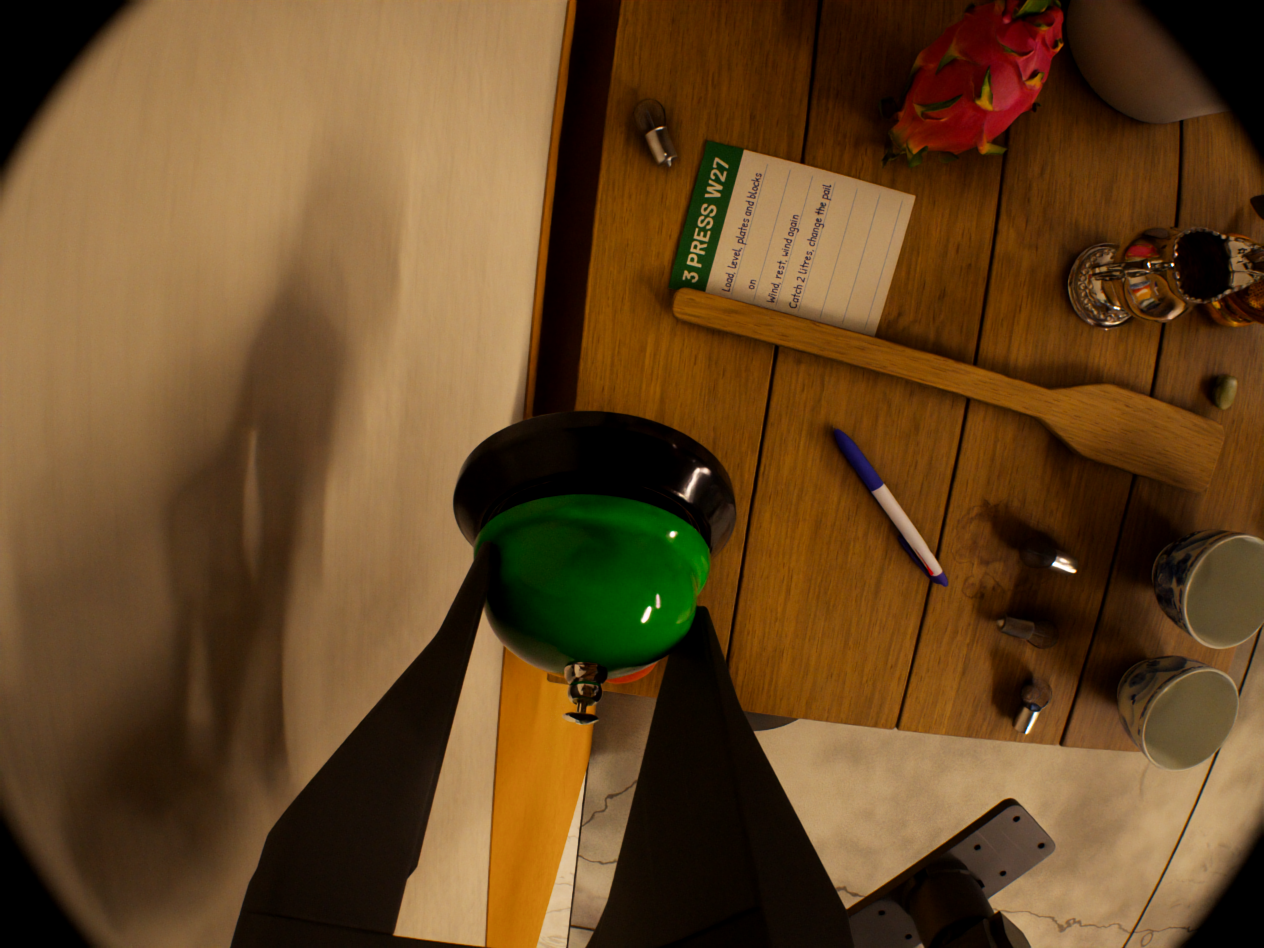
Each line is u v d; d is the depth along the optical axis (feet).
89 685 0.393
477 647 1.373
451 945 0.261
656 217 1.396
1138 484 1.393
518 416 1.458
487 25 0.919
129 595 0.427
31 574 0.341
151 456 0.435
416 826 0.292
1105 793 4.420
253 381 0.543
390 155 0.714
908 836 4.618
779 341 1.379
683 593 0.453
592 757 4.729
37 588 0.347
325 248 0.620
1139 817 4.431
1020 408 1.356
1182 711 1.419
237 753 0.574
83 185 0.335
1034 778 4.448
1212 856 4.439
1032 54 1.015
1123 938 4.642
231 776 0.566
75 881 0.368
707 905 0.380
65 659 0.372
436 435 0.989
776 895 0.351
